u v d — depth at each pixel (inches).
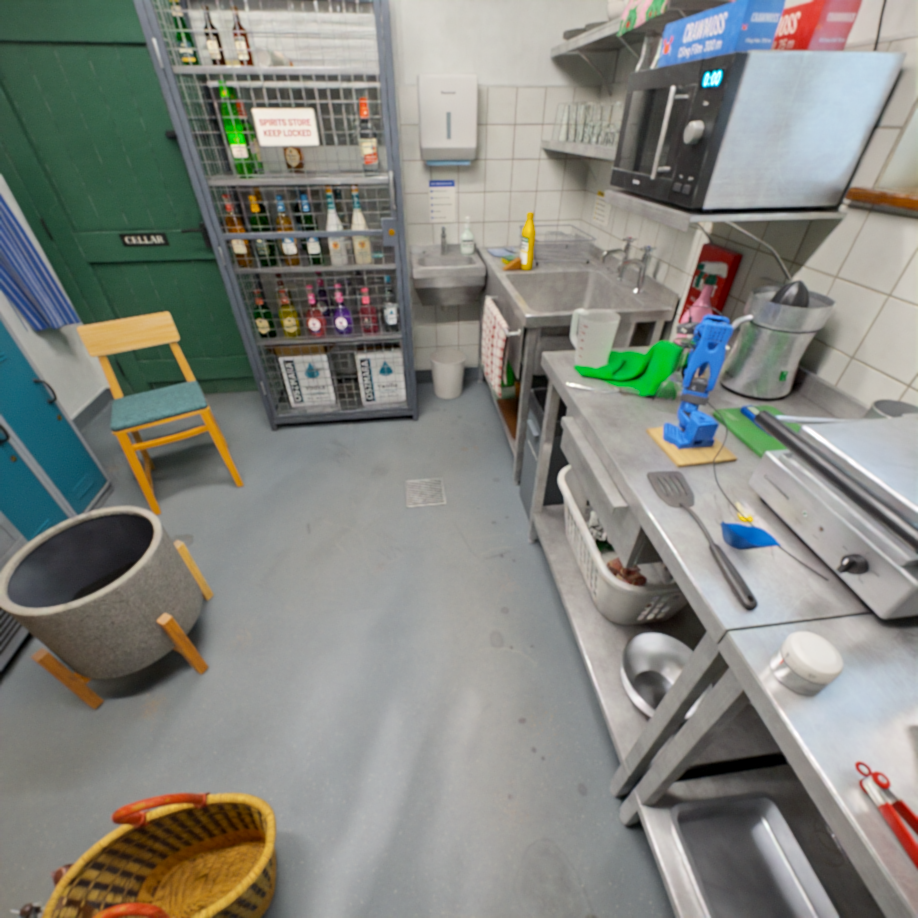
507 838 45.33
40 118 81.46
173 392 82.78
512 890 42.26
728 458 37.84
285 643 62.32
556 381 51.68
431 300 101.10
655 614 54.17
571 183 98.47
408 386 102.23
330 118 86.52
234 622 64.95
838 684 23.03
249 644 62.17
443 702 55.94
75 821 46.51
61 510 74.55
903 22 36.70
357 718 54.46
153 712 55.07
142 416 75.72
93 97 80.61
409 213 98.13
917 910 16.44
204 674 58.84
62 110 81.16
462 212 99.34
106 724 53.99
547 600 67.82
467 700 56.13
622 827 46.02
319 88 83.60
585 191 99.80
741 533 30.18
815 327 41.18
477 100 83.77
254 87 81.47
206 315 106.50
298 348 97.95
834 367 44.68
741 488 35.32
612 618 55.45
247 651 61.39
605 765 50.44
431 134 85.76
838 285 43.60
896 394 39.17
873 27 38.97
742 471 37.03
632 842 45.06
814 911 35.51
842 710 22.01
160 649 53.51
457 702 55.94
